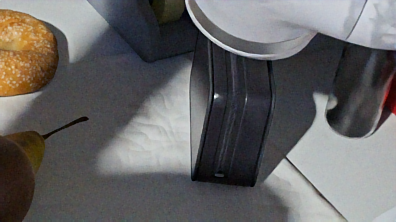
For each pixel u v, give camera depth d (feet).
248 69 1.980
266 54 1.548
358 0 1.281
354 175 2.175
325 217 2.049
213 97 1.915
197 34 2.429
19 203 1.742
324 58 2.537
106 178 2.039
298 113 2.328
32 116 2.164
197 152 2.011
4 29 2.292
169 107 2.267
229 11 1.390
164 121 2.222
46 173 2.024
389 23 1.298
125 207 1.979
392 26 1.303
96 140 2.132
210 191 2.057
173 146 2.156
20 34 2.293
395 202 2.124
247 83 1.940
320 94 2.405
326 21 1.321
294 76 2.450
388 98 2.387
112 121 2.193
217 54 2.007
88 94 2.259
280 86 2.406
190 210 2.001
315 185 2.127
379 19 1.295
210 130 1.955
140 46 2.382
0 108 2.170
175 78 2.363
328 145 2.247
